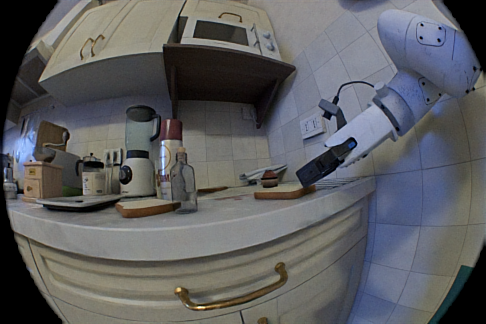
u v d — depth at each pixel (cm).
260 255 18.6
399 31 5.7
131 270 11.2
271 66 56.1
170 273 13.4
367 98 32.4
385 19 6.5
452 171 10.5
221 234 14.4
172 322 10.9
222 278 16.2
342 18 30.2
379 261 26.2
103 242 8.7
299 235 21.8
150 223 13.3
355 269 28.5
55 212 7.9
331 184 32.5
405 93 10.2
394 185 26.5
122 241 9.9
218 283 15.6
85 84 35.6
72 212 10.9
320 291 22.2
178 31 56.2
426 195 17.1
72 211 11.4
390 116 13.5
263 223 16.5
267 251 19.2
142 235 11.0
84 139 46.8
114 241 9.4
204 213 18.9
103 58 30.1
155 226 12.4
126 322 7.2
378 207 30.7
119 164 56.2
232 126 84.6
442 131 12.8
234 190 53.6
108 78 41.6
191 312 12.7
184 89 64.6
